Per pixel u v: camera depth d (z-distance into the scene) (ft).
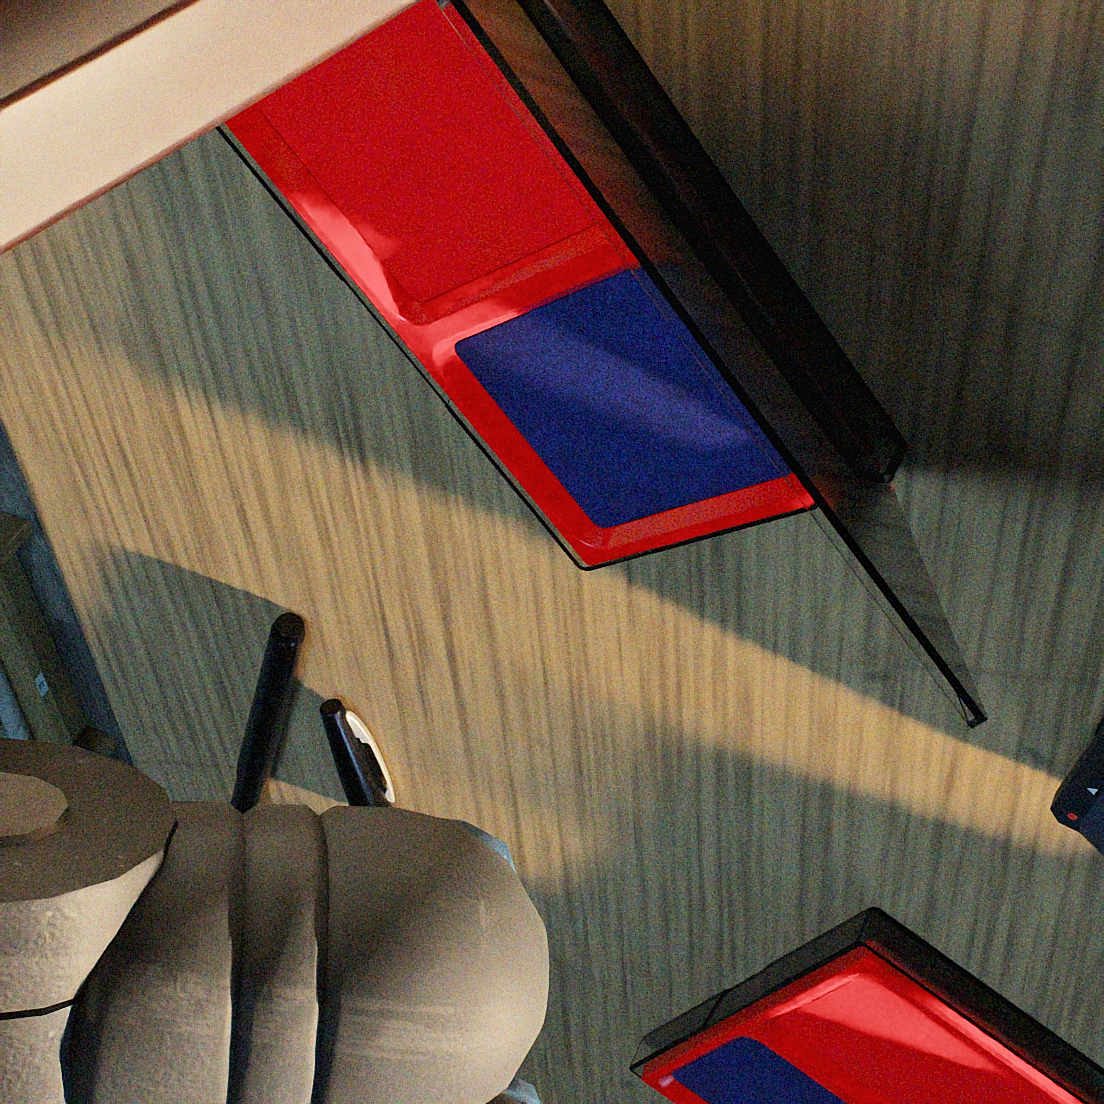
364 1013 0.345
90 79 0.405
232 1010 0.341
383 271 1.276
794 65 1.067
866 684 1.422
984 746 1.415
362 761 1.778
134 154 0.422
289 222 1.332
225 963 0.341
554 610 1.522
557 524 1.371
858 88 1.060
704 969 1.827
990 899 1.548
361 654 1.690
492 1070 0.361
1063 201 1.057
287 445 1.516
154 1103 0.343
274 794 1.947
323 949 0.347
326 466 1.514
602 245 1.162
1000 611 1.306
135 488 1.653
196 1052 0.340
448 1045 0.351
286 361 1.442
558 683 1.592
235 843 0.356
